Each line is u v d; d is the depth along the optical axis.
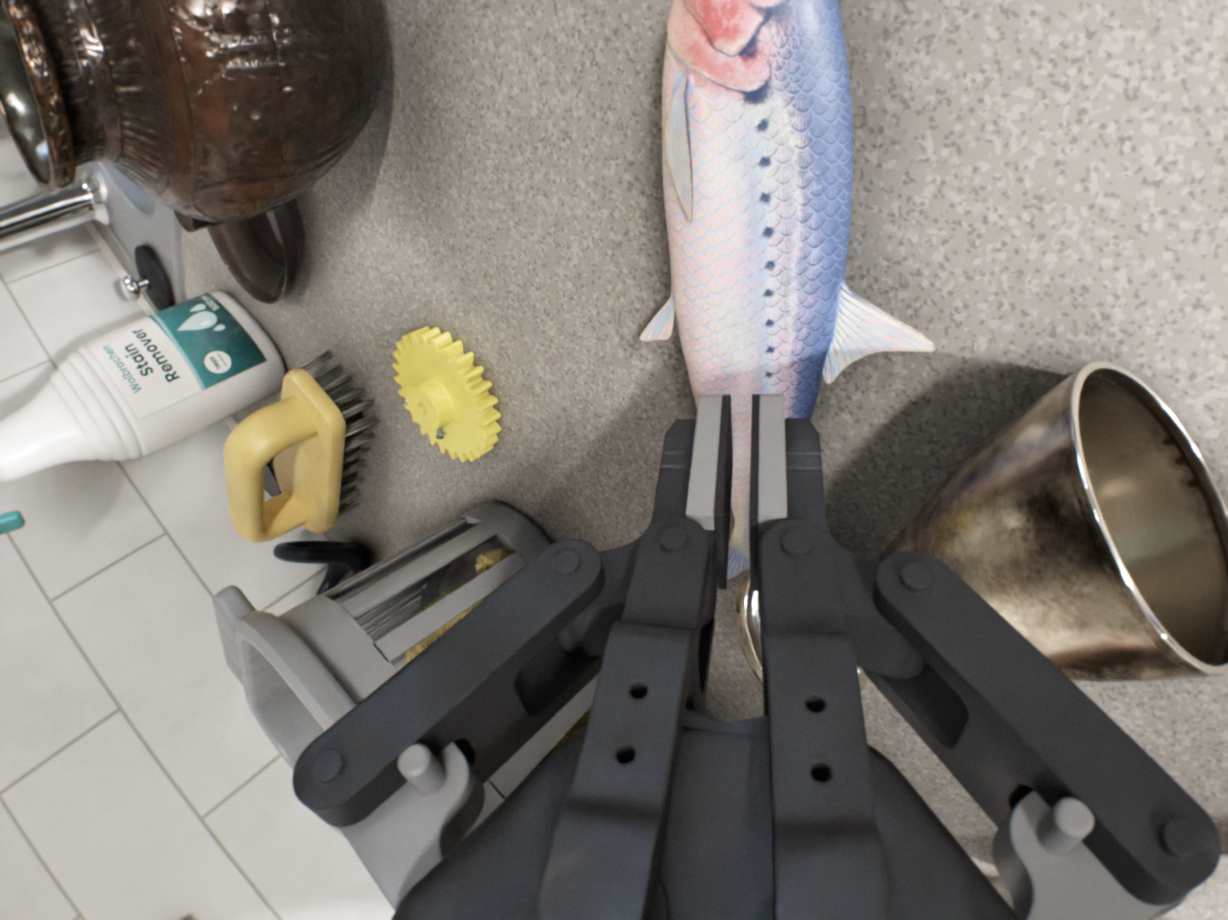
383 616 0.421
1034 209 0.151
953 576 0.104
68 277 0.604
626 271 0.238
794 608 0.105
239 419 0.593
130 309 0.617
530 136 0.237
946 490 0.157
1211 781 0.182
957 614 0.099
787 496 0.128
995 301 0.167
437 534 0.343
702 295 0.185
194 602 0.524
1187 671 0.115
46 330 0.572
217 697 0.498
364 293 0.357
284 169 0.225
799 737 0.085
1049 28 0.132
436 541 0.366
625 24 0.194
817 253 0.167
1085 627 0.122
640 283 0.237
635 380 0.261
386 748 0.098
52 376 0.395
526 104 0.231
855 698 0.088
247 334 0.452
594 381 0.276
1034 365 0.168
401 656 0.456
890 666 0.112
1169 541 0.156
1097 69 0.130
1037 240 0.154
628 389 0.266
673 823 0.086
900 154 0.165
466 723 0.106
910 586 0.103
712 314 0.187
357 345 0.388
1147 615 0.111
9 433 0.366
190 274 0.511
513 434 0.331
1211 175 0.125
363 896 0.474
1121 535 0.165
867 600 0.109
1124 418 0.156
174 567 0.530
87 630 0.480
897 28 0.151
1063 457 0.123
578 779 0.086
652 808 0.082
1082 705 0.086
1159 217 0.135
